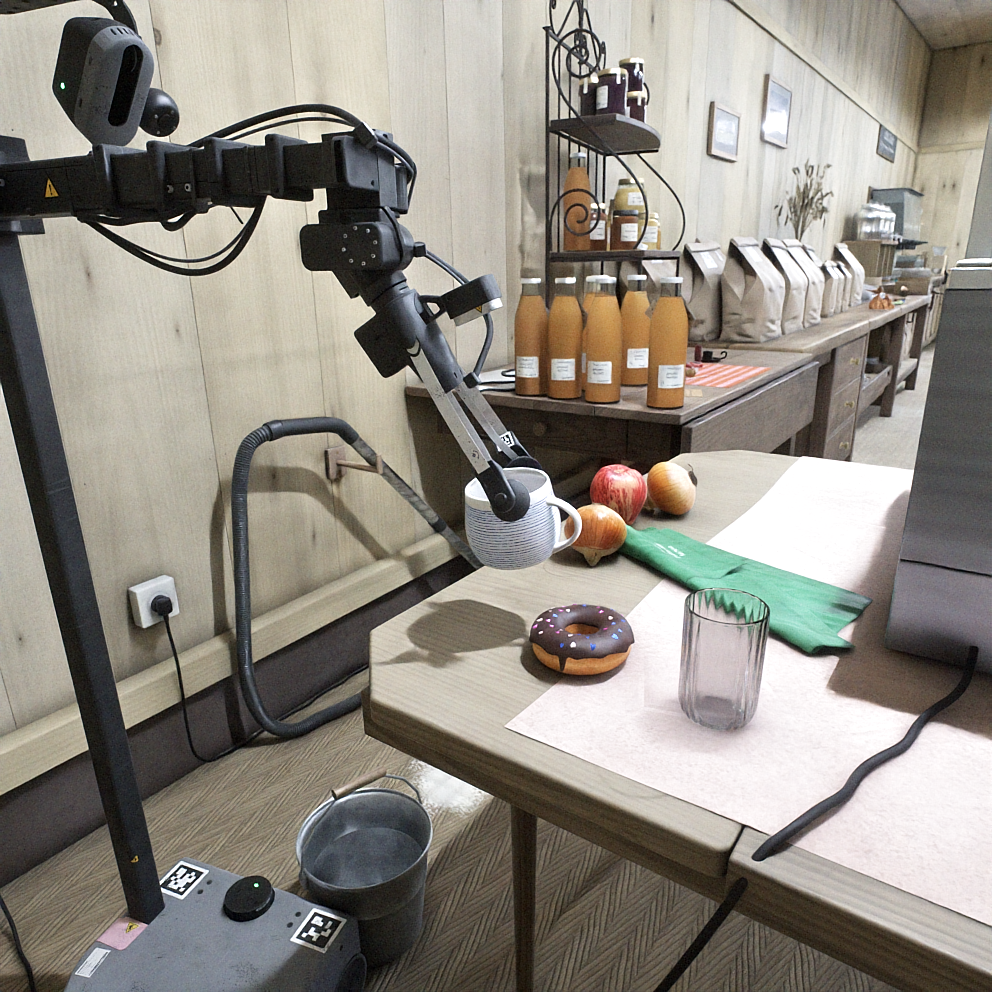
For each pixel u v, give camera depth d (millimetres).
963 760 539
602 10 2549
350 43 1693
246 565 1579
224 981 982
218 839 1444
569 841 1418
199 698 1626
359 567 2023
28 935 1242
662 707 615
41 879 1357
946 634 645
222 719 1688
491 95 2138
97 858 1403
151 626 1533
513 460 751
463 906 1279
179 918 1080
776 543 960
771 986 1122
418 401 2107
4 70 1155
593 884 1318
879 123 6715
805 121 4785
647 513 1088
